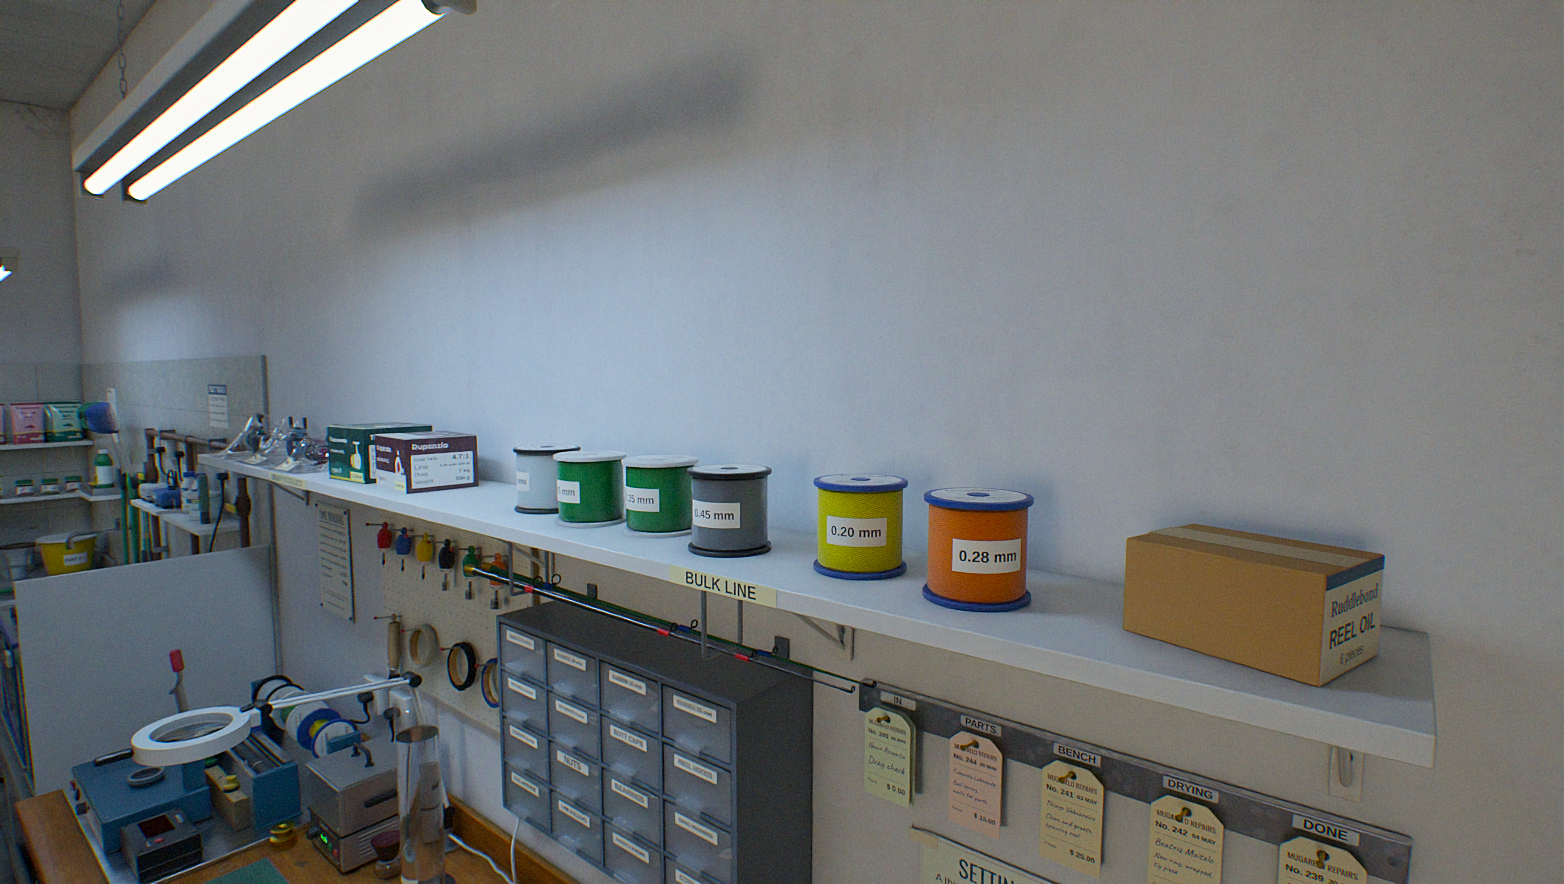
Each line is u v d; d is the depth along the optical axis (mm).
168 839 1568
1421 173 622
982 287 873
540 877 1511
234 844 1656
